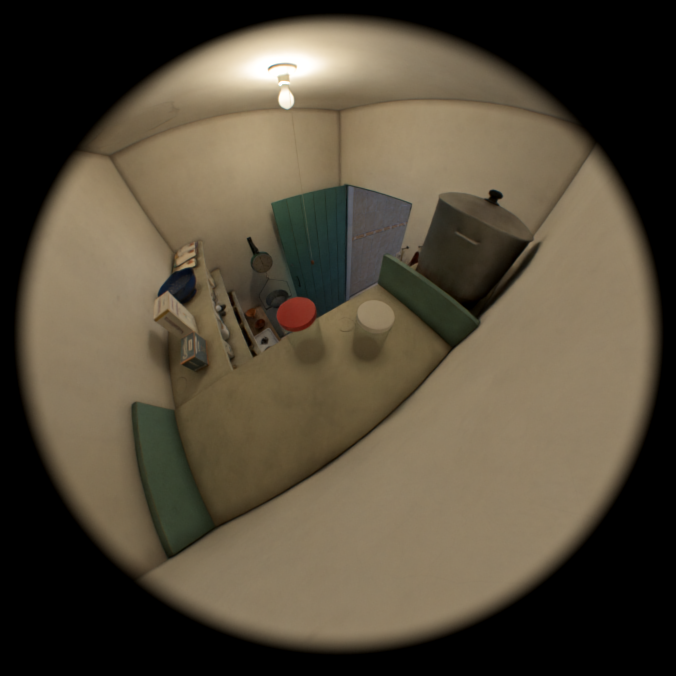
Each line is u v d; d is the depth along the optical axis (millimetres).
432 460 84
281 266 1774
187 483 241
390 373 425
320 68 239
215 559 75
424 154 681
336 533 67
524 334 104
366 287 3292
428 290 431
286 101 316
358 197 1636
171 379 436
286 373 429
